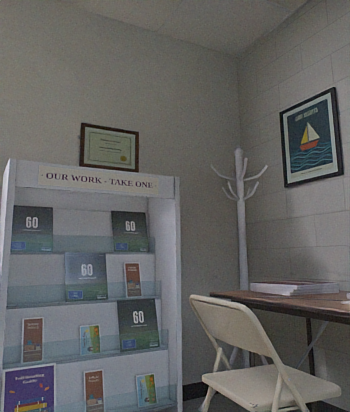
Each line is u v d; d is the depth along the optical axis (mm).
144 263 2098
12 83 2034
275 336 2282
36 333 1678
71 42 2241
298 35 2310
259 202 2506
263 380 1357
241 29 2530
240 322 1195
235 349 2086
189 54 2658
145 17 2396
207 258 2441
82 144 2145
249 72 2713
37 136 2050
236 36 2609
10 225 1573
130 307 1922
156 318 1961
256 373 1440
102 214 2113
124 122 2320
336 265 1941
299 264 2160
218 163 2617
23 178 1639
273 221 2375
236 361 2414
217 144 2641
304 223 2151
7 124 1986
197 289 2367
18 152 1989
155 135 2411
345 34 2005
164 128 2452
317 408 1970
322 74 2121
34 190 1978
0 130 1964
